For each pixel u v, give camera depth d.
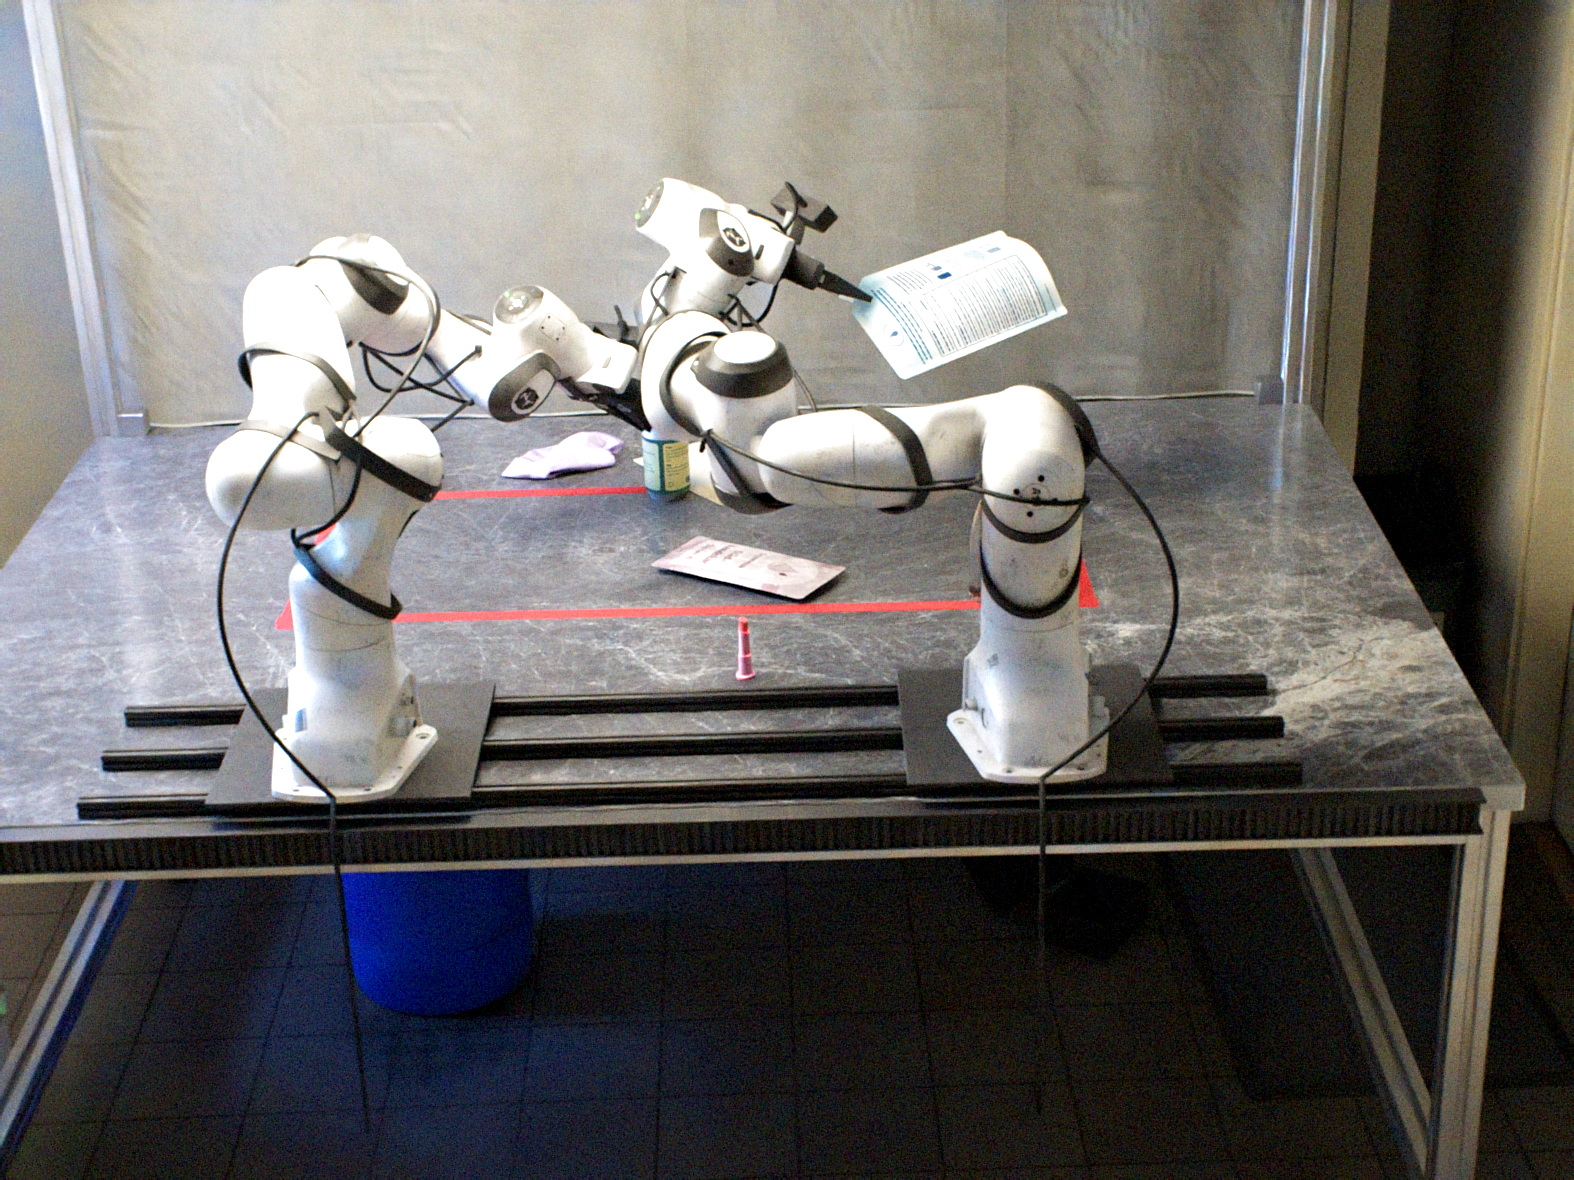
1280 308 3.952
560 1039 3.850
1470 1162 3.068
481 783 2.859
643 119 3.820
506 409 3.363
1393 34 4.520
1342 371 4.160
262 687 3.150
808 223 3.301
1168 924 4.102
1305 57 3.745
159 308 3.940
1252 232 3.912
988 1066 3.755
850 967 4.010
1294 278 3.887
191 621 3.338
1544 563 4.162
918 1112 3.656
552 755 2.954
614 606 3.344
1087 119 3.835
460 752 2.917
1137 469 3.740
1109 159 3.860
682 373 2.906
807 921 4.140
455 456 3.870
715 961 4.037
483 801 2.850
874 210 3.888
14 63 4.477
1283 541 3.479
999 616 2.848
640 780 2.855
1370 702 3.027
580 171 3.861
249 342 2.893
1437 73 4.552
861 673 3.138
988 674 2.864
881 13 3.760
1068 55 3.794
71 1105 3.736
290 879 4.313
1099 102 3.824
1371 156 4.008
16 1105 3.355
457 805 2.852
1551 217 3.958
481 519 3.634
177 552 3.553
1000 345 3.984
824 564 3.414
